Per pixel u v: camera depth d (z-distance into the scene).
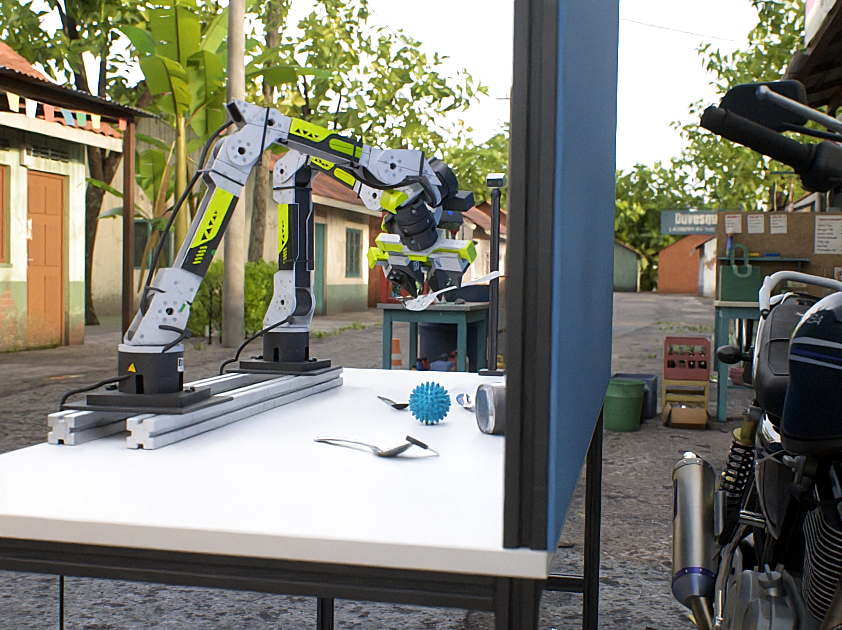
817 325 1.468
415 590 0.955
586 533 2.534
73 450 1.393
